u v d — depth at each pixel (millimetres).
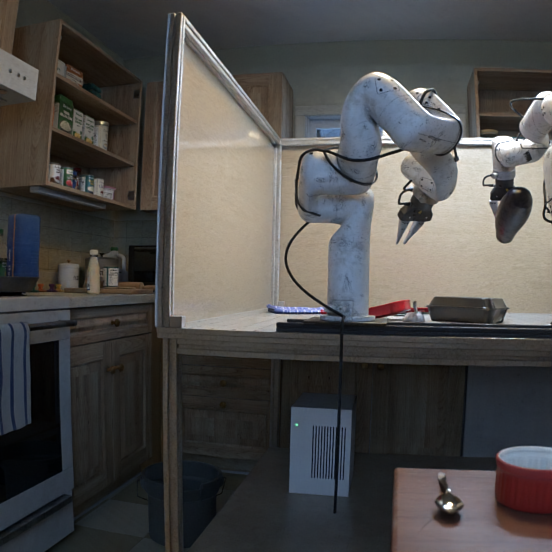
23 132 2289
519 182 2336
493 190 1791
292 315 1902
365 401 2597
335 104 3226
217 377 2760
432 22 2877
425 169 1231
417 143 999
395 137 998
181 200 1424
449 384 2515
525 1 2517
